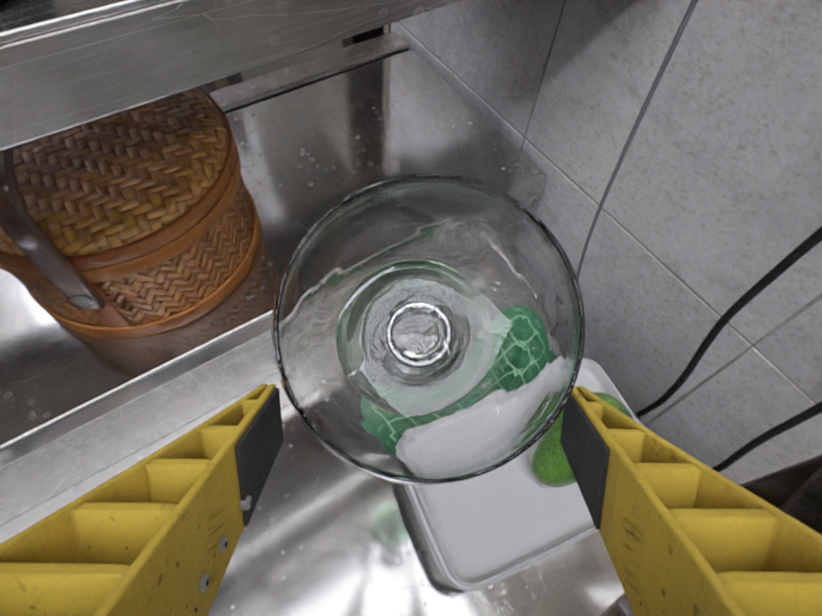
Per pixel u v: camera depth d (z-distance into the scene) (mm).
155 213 376
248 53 223
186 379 486
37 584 75
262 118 622
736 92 392
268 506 510
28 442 419
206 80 221
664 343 582
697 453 621
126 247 369
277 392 142
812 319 424
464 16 611
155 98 215
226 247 456
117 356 451
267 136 606
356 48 701
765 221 419
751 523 88
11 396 428
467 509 448
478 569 424
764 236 426
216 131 424
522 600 479
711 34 388
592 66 491
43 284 396
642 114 419
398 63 693
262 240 526
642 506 95
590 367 518
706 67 402
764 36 359
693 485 103
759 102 381
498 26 571
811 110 356
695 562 77
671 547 84
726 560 90
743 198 426
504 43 576
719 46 387
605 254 596
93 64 192
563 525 445
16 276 406
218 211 418
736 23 370
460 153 608
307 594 473
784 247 416
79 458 482
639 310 591
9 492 458
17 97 186
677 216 488
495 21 572
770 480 1211
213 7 201
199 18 201
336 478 528
